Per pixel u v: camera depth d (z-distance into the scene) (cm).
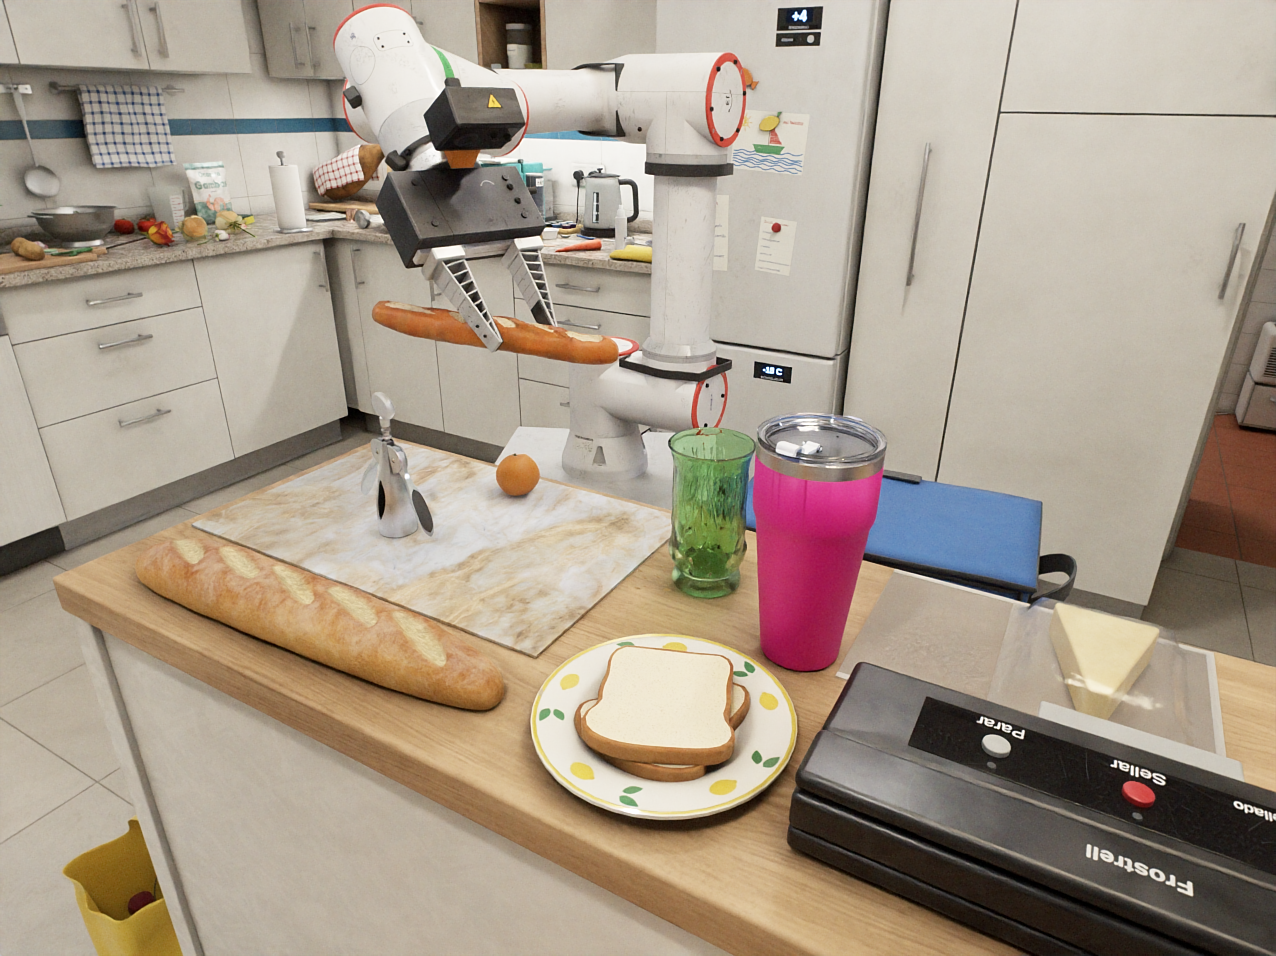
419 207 67.9
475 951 68.1
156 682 80.7
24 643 222.3
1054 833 45.8
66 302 247.2
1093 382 210.0
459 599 78.0
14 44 243.5
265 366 311.6
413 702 65.1
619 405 128.6
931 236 216.8
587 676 65.8
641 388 125.5
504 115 66.6
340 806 70.8
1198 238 188.6
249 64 307.0
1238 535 286.8
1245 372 393.4
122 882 124.5
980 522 95.8
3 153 273.4
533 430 156.1
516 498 98.1
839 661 70.5
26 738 189.3
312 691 66.2
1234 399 399.5
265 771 75.7
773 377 243.0
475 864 63.2
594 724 58.2
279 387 319.0
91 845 162.4
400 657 64.4
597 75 112.2
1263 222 181.8
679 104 107.2
